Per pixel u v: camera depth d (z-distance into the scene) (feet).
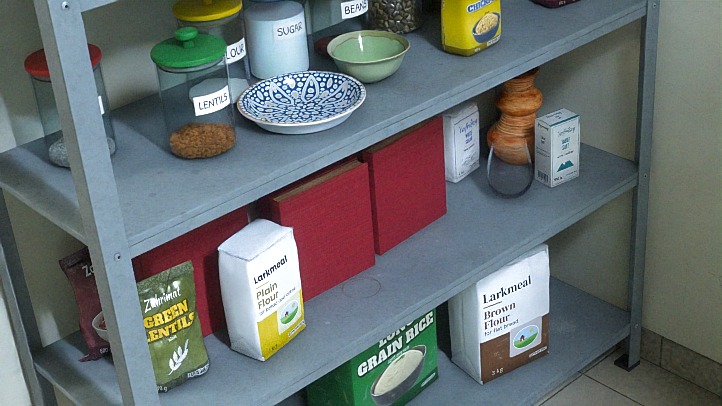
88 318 6.006
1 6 5.556
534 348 7.766
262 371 5.962
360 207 6.528
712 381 8.020
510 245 6.860
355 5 6.334
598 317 8.220
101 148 4.640
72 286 5.909
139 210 5.110
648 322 8.310
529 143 7.542
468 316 7.457
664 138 7.551
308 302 6.486
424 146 6.864
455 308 7.569
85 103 4.522
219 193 5.195
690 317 7.985
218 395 5.815
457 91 6.043
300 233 6.283
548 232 7.058
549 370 7.735
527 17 6.841
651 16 7.030
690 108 7.301
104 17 5.959
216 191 5.214
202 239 6.019
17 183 5.424
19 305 6.104
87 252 5.947
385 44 6.282
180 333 5.783
